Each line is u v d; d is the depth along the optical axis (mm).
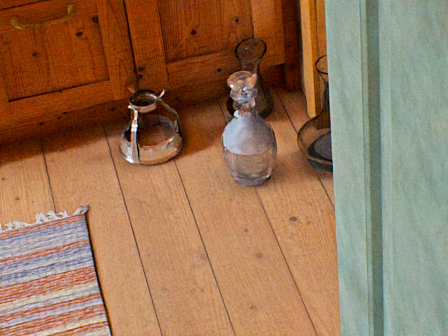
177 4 2670
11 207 2673
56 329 2358
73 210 2645
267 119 2835
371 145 714
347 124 748
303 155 2717
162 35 2709
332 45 740
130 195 2666
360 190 754
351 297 853
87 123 2874
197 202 2625
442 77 551
